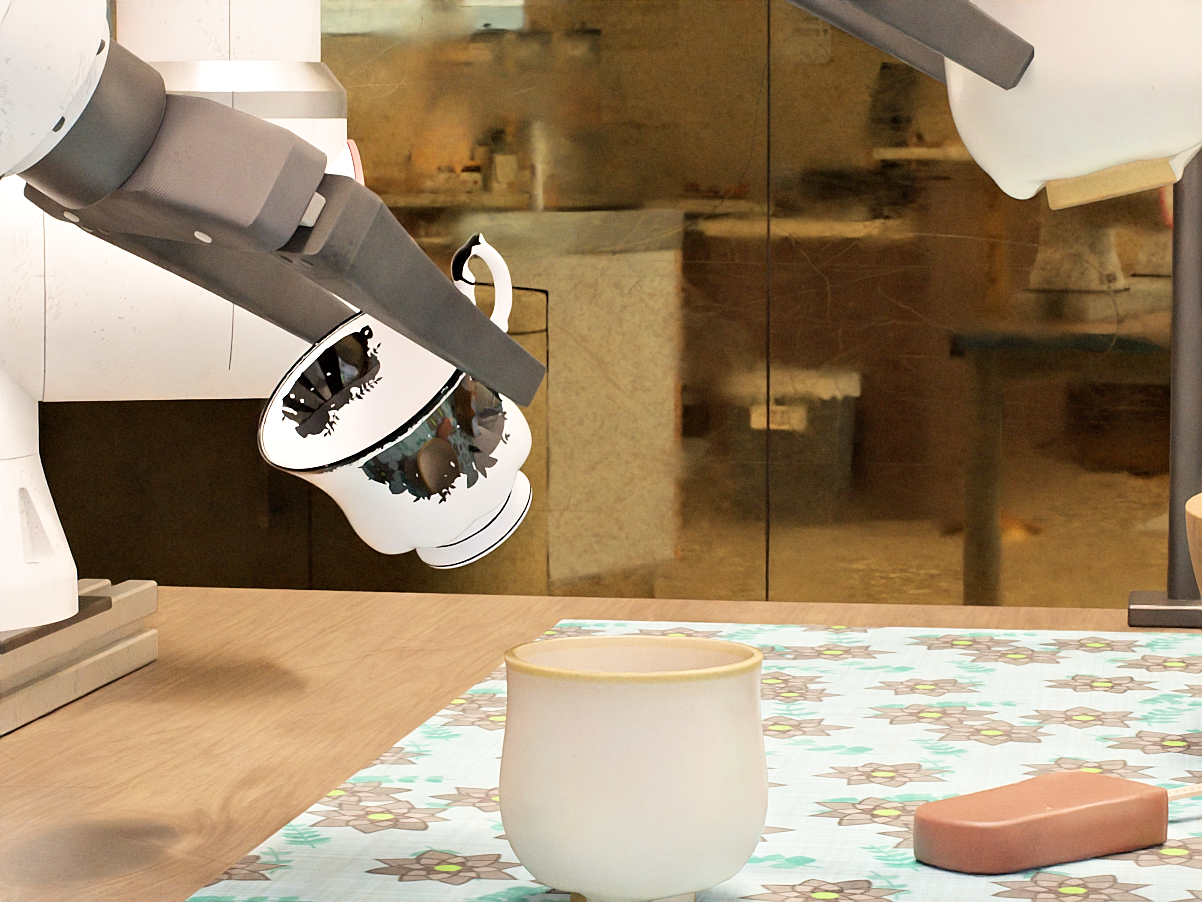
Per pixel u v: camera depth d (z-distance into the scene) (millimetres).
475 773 1278
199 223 975
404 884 1080
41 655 1405
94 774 1278
